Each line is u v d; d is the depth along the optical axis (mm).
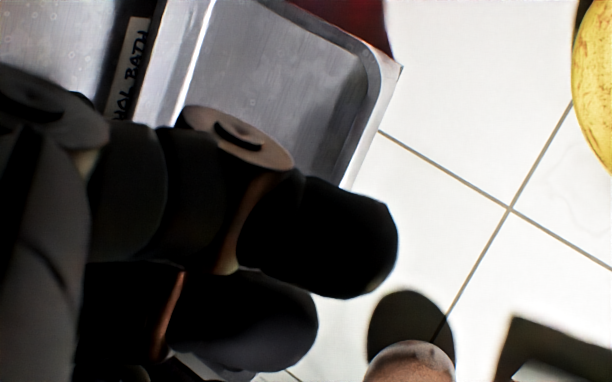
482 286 519
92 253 63
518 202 494
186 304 84
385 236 77
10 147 50
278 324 86
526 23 467
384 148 537
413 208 534
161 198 64
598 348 486
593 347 488
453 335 539
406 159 529
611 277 472
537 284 498
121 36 579
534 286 500
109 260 66
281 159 75
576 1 449
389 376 511
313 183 76
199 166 67
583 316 487
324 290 78
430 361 507
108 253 64
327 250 75
